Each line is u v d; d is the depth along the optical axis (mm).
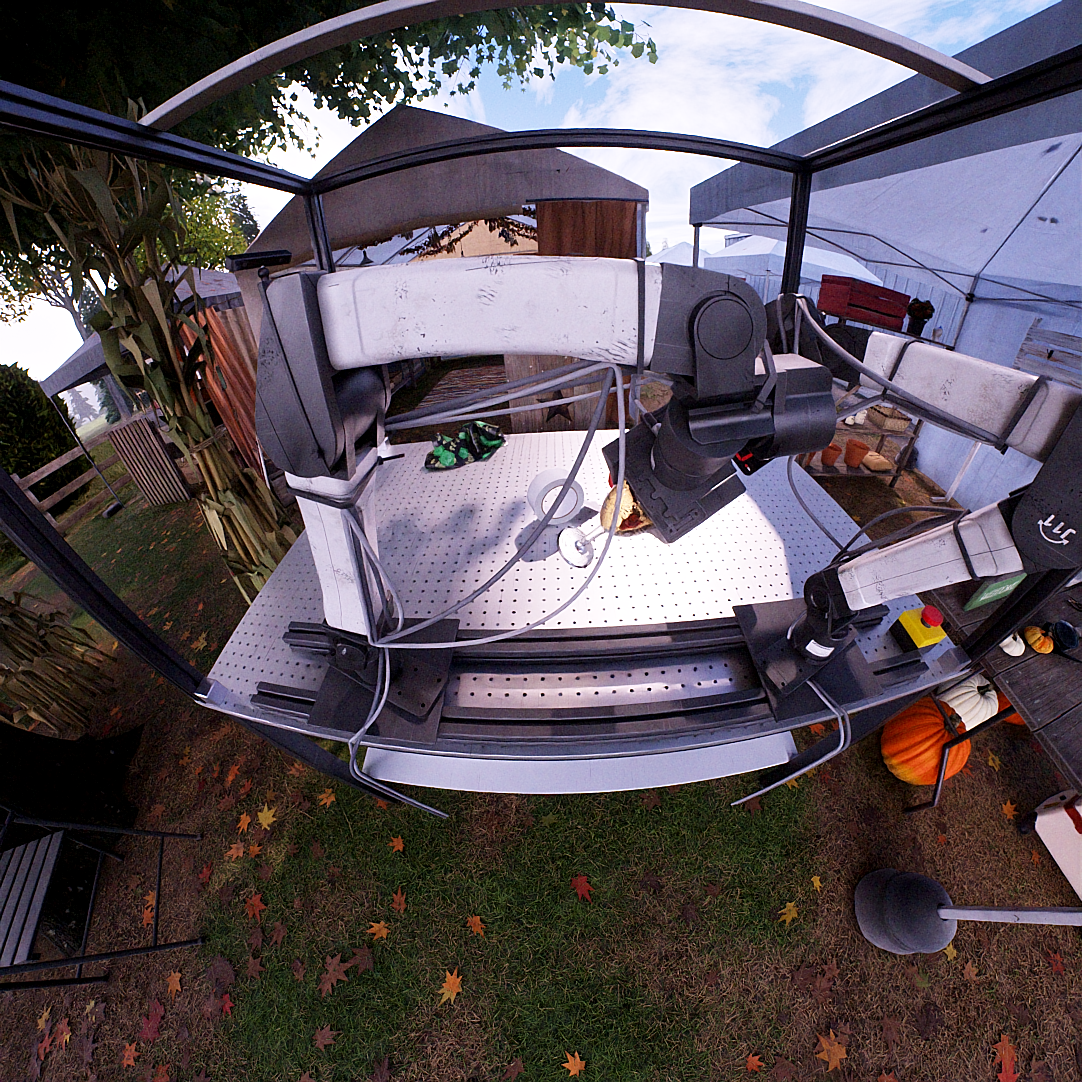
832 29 164
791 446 200
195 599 1794
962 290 1576
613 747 398
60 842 370
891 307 1484
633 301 148
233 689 449
